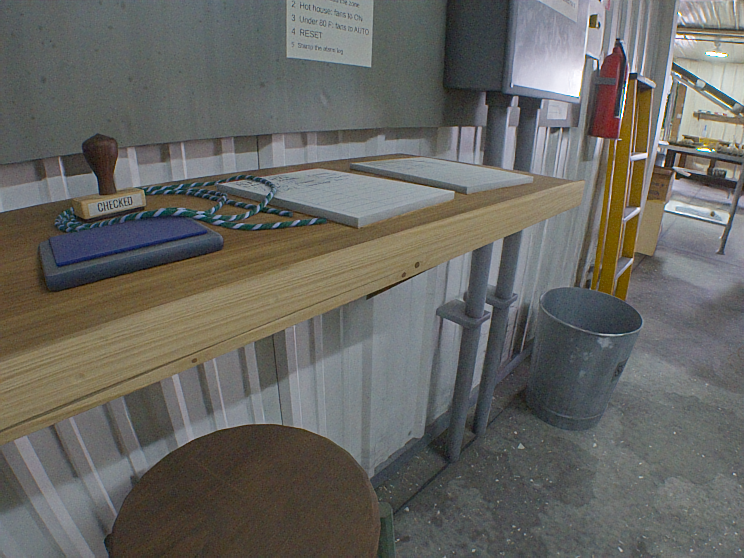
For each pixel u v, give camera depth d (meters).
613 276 1.899
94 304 0.200
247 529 0.419
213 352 0.218
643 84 1.735
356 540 0.414
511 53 0.693
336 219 0.339
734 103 5.334
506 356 1.671
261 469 0.498
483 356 1.489
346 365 0.922
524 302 1.632
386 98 0.716
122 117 0.432
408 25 0.697
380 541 0.504
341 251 0.268
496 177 0.521
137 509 0.428
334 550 0.402
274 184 0.441
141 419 0.601
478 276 1.003
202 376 0.662
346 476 0.494
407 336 1.073
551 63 0.815
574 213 1.769
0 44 0.322
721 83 6.722
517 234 1.076
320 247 0.285
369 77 0.674
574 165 1.565
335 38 0.601
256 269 0.247
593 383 1.275
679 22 4.654
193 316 0.203
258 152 0.615
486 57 0.728
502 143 0.874
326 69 0.609
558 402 1.356
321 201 0.370
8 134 0.354
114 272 0.229
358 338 0.929
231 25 0.485
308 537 0.415
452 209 0.394
